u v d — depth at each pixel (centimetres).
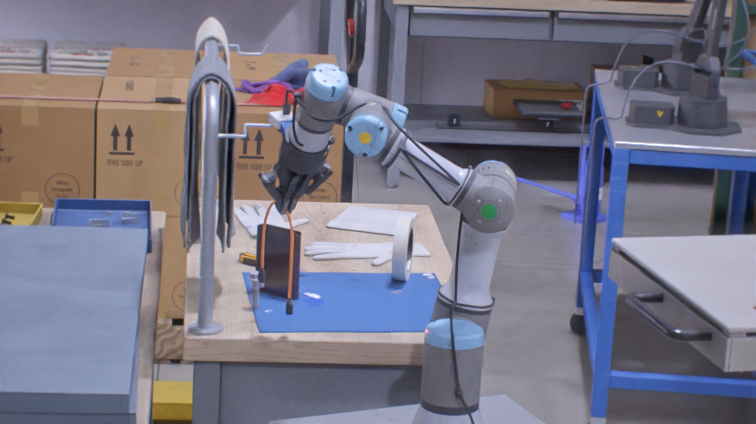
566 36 748.7
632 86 507.5
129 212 405.5
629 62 833.9
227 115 323.8
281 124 308.6
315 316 329.6
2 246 358.7
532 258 677.3
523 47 828.2
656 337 600.2
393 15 763.7
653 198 767.9
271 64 610.6
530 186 776.3
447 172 283.4
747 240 320.8
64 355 303.4
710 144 488.7
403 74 746.2
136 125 538.7
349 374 323.1
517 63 829.9
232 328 321.5
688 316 288.9
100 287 337.8
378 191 756.0
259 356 318.0
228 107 323.5
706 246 315.9
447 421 290.9
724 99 503.7
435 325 292.1
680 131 500.3
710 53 500.9
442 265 363.0
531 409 534.1
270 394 322.9
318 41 820.3
